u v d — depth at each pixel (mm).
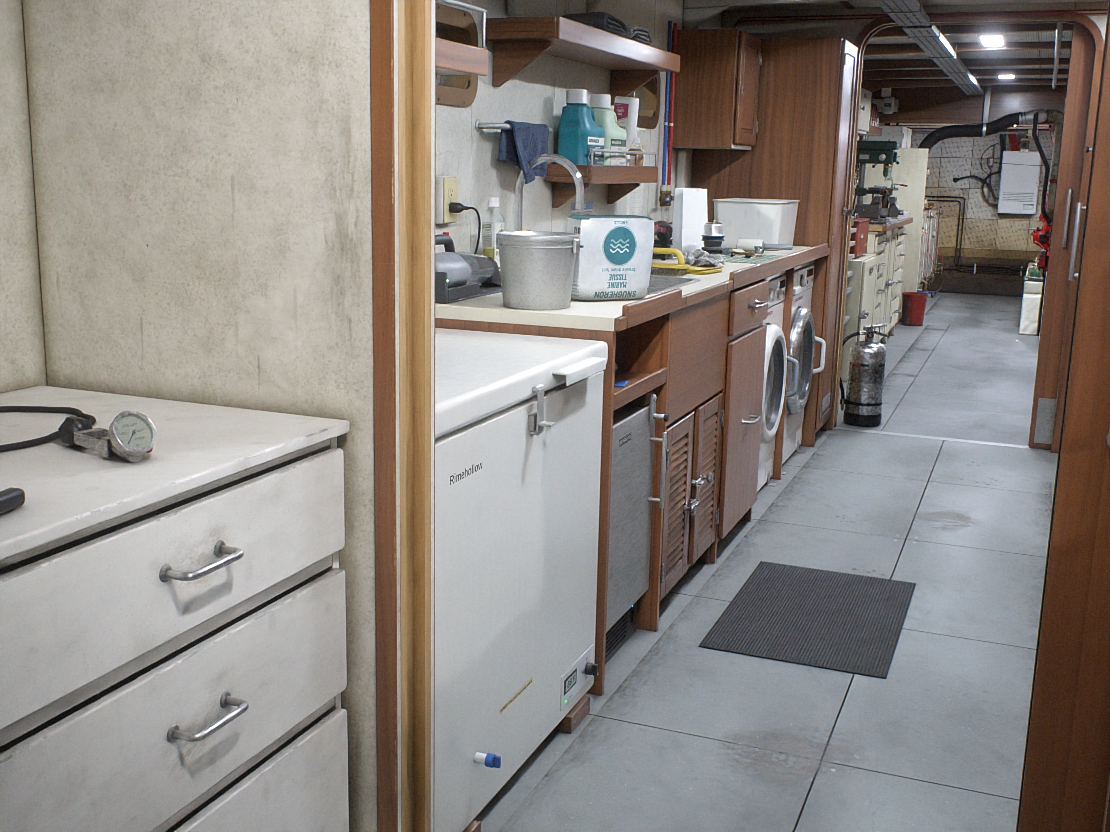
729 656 3073
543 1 3672
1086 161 5143
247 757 1576
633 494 2974
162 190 1800
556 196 3881
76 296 1899
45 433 1606
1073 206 5236
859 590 3563
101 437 1527
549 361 2351
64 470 1421
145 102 1782
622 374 3072
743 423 3886
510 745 2336
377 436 1733
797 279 4895
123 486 1359
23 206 1875
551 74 3785
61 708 1276
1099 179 1364
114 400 1830
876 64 7871
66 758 1266
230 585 1504
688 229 4722
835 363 5701
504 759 2314
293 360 1768
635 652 3084
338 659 1770
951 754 2583
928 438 5639
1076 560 1449
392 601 1776
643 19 4566
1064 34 6218
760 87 5206
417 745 1922
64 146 1853
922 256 10776
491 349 2481
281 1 1666
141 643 1359
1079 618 1461
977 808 2366
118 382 1899
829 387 5601
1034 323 9462
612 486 2811
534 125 3518
